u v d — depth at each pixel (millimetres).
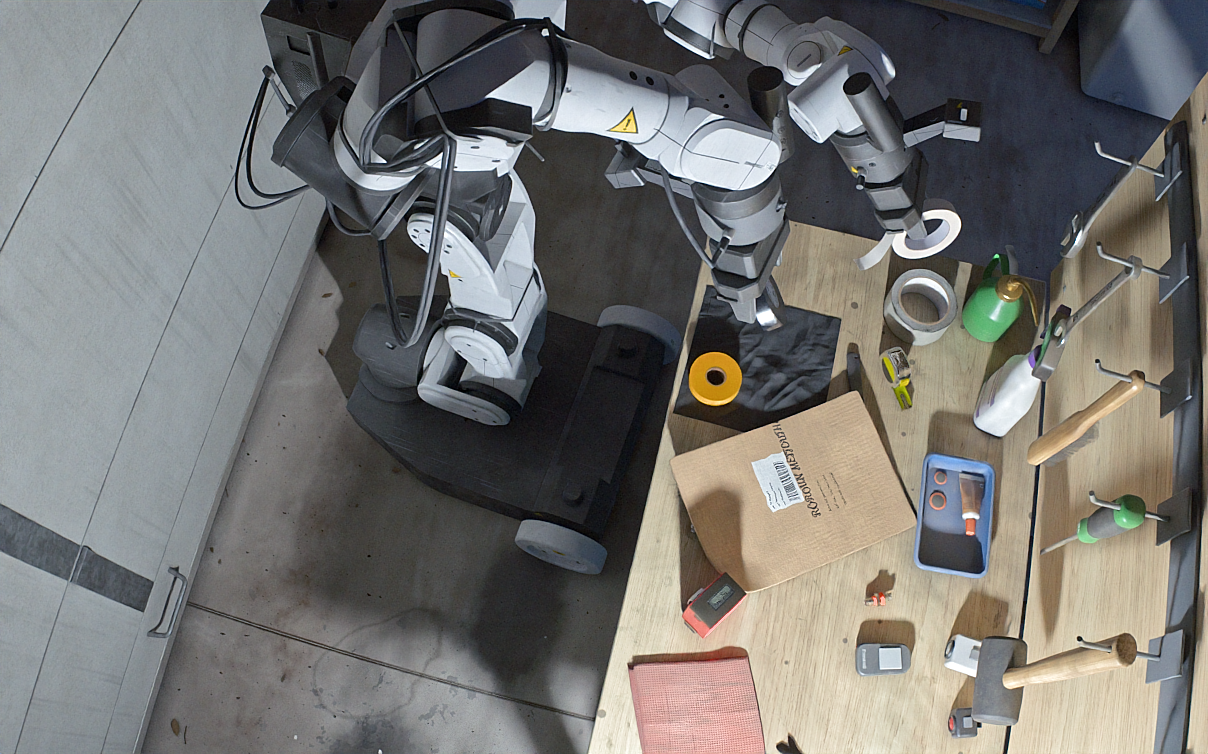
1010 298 1356
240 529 2205
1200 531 845
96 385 1608
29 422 1425
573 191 2586
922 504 1322
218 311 2026
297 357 2380
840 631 1276
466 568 2191
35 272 1368
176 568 2045
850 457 1366
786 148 928
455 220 1378
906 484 1359
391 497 2250
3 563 1404
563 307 2452
